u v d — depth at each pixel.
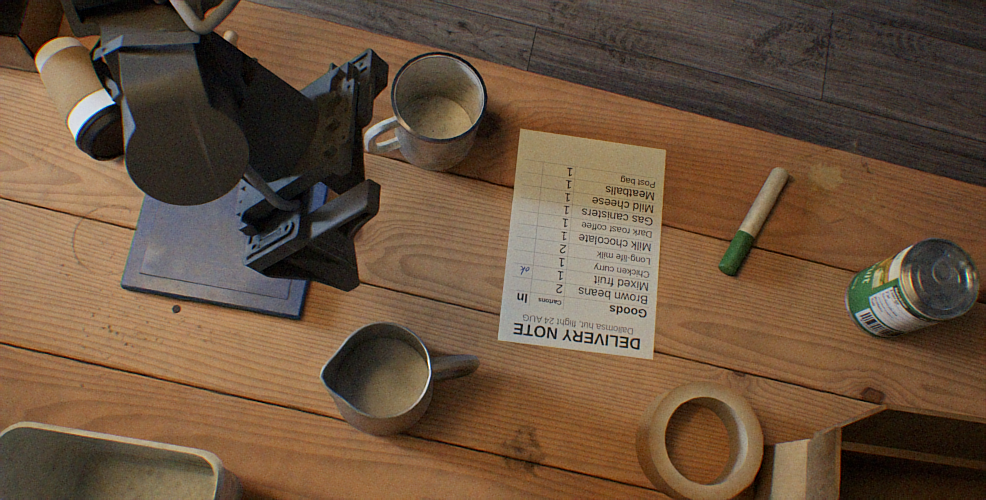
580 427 0.887
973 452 0.768
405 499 0.850
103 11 0.496
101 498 0.815
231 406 0.851
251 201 0.580
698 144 0.976
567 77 1.925
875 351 0.943
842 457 0.871
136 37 0.458
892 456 0.784
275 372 0.864
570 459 0.878
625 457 0.885
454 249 0.915
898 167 0.999
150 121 0.449
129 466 0.825
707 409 0.907
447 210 0.924
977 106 2.031
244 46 0.940
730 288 0.941
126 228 0.882
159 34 0.458
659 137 0.973
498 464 0.868
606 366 0.905
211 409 0.849
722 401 0.862
